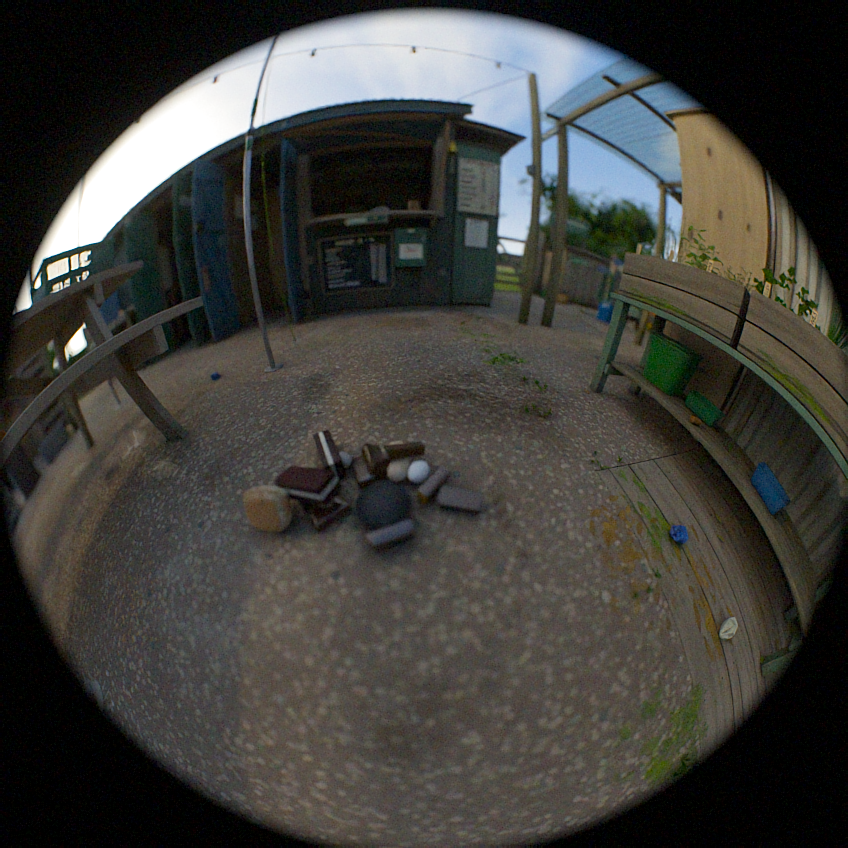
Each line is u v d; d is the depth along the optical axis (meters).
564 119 0.478
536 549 0.374
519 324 1.700
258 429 0.626
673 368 0.510
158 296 1.308
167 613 0.187
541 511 0.438
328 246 1.629
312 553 0.361
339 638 0.254
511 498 0.466
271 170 1.534
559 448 0.584
